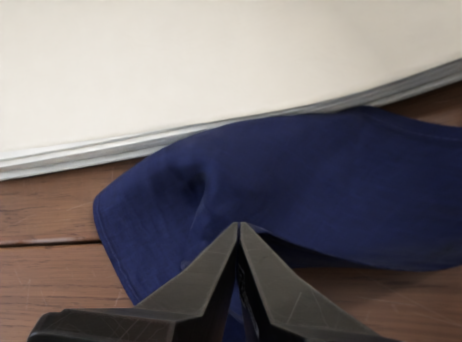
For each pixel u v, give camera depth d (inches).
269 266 3.35
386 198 7.85
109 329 2.15
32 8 11.04
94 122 9.55
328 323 2.52
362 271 7.77
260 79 8.18
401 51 7.41
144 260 9.43
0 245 11.46
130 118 9.18
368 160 8.01
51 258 10.53
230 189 7.72
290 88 7.91
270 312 2.72
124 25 9.76
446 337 7.28
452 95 8.00
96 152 9.75
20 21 11.13
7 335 10.58
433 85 7.86
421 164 7.82
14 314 10.63
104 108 9.52
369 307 7.63
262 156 7.83
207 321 3.06
